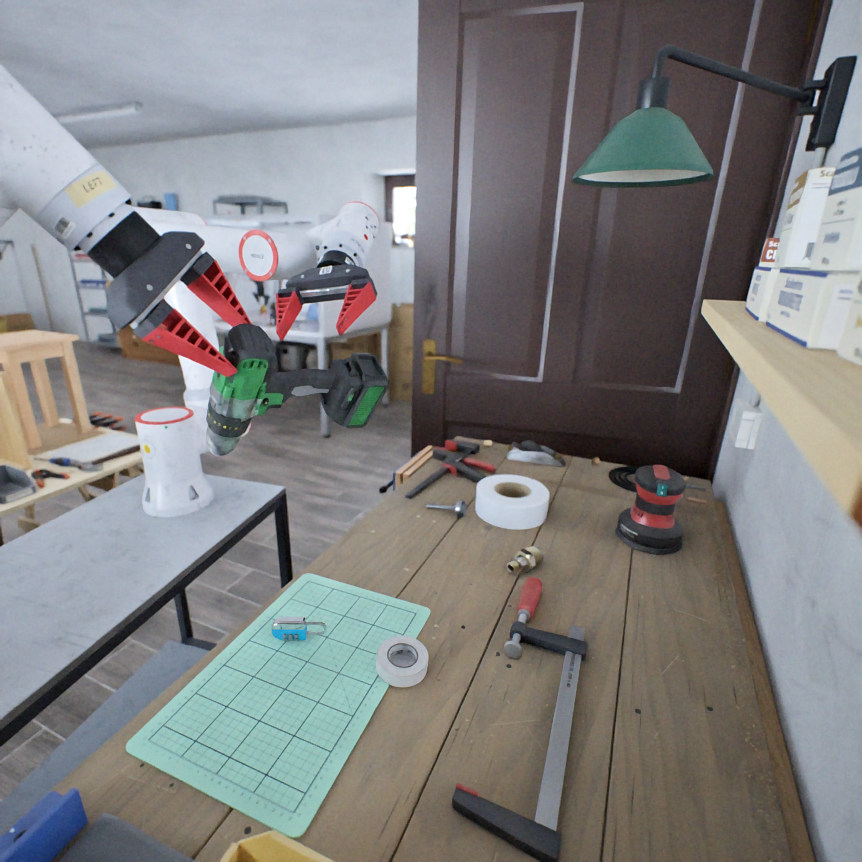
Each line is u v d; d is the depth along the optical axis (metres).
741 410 1.046
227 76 3.481
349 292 0.743
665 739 0.586
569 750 0.571
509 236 1.444
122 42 2.951
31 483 1.726
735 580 0.932
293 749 0.562
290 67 3.285
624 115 1.280
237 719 0.596
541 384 1.560
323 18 2.597
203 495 1.131
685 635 0.749
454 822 0.496
